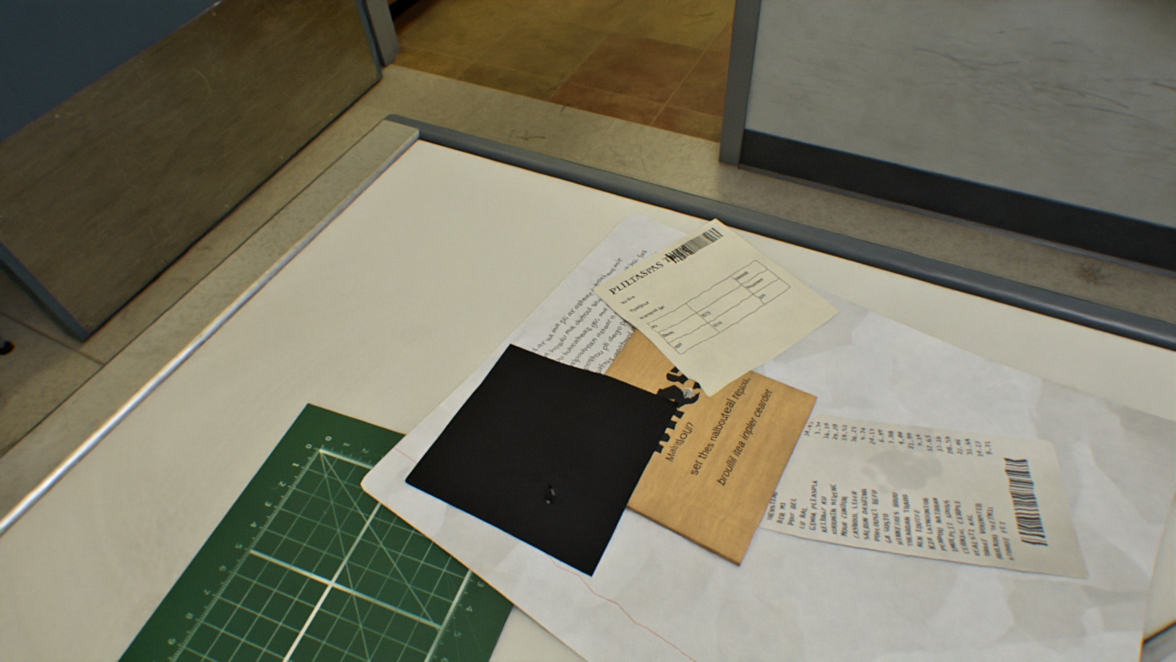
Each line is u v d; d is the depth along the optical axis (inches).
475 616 10.52
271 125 67.77
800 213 62.07
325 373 13.78
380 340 14.23
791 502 11.43
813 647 10.05
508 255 15.57
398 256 15.77
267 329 14.61
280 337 14.45
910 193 60.70
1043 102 50.80
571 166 17.19
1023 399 12.40
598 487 11.65
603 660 10.11
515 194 16.89
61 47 49.26
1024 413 12.23
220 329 14.70
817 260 14.90
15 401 54.11
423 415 13.02
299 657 10.31
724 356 13.23
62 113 50.54
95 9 50.53
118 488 12.43
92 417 13.26
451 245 15.89
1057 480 11.40
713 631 10.27
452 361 13.78
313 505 11.85
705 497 11.43
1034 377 12.60
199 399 13.57
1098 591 10.22
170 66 56.83
